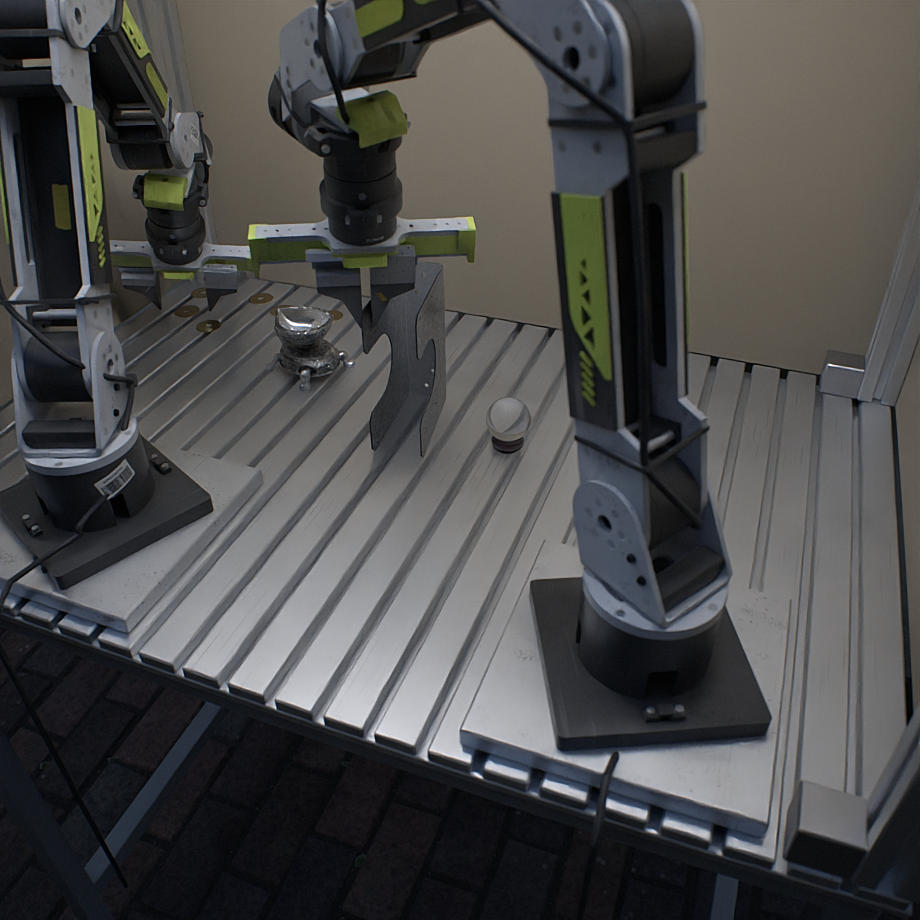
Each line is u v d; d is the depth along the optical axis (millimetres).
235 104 1008
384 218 657
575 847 1435
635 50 380
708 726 537
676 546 565
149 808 1263
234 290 1018
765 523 760
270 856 1424
